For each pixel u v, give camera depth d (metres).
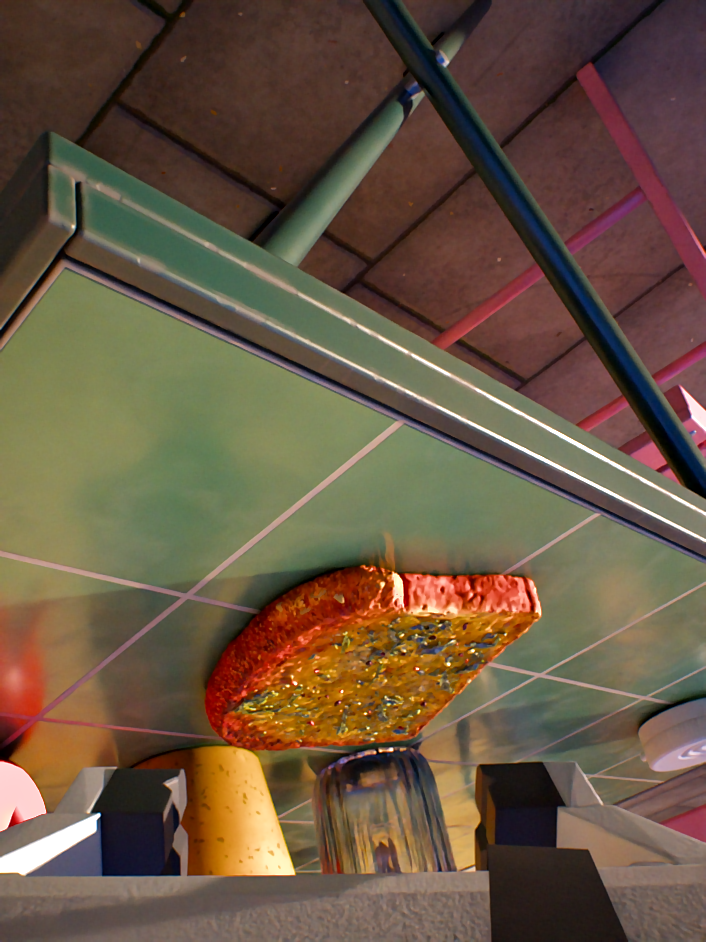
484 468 0.267
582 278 0.567
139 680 0.333
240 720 0.348
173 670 0.332
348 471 0.253
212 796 0.383
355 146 0.482
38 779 0.392
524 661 0.401
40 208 0.167
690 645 0.433
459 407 0.247
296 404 0.225
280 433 0.233
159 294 0.186
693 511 0.347
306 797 0.497
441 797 0.559
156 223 0.188
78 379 0.202
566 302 0.572
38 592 0.269
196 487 0.244
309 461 0.246
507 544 0.309
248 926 0.076
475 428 0.249
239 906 0.079
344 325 0.224
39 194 0.170
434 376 0.245
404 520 0.281
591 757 0.560
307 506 0.263
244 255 0.207
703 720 0.495
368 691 0.353
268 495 0.254
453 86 0.575
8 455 0.217
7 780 0.337
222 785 0.389
